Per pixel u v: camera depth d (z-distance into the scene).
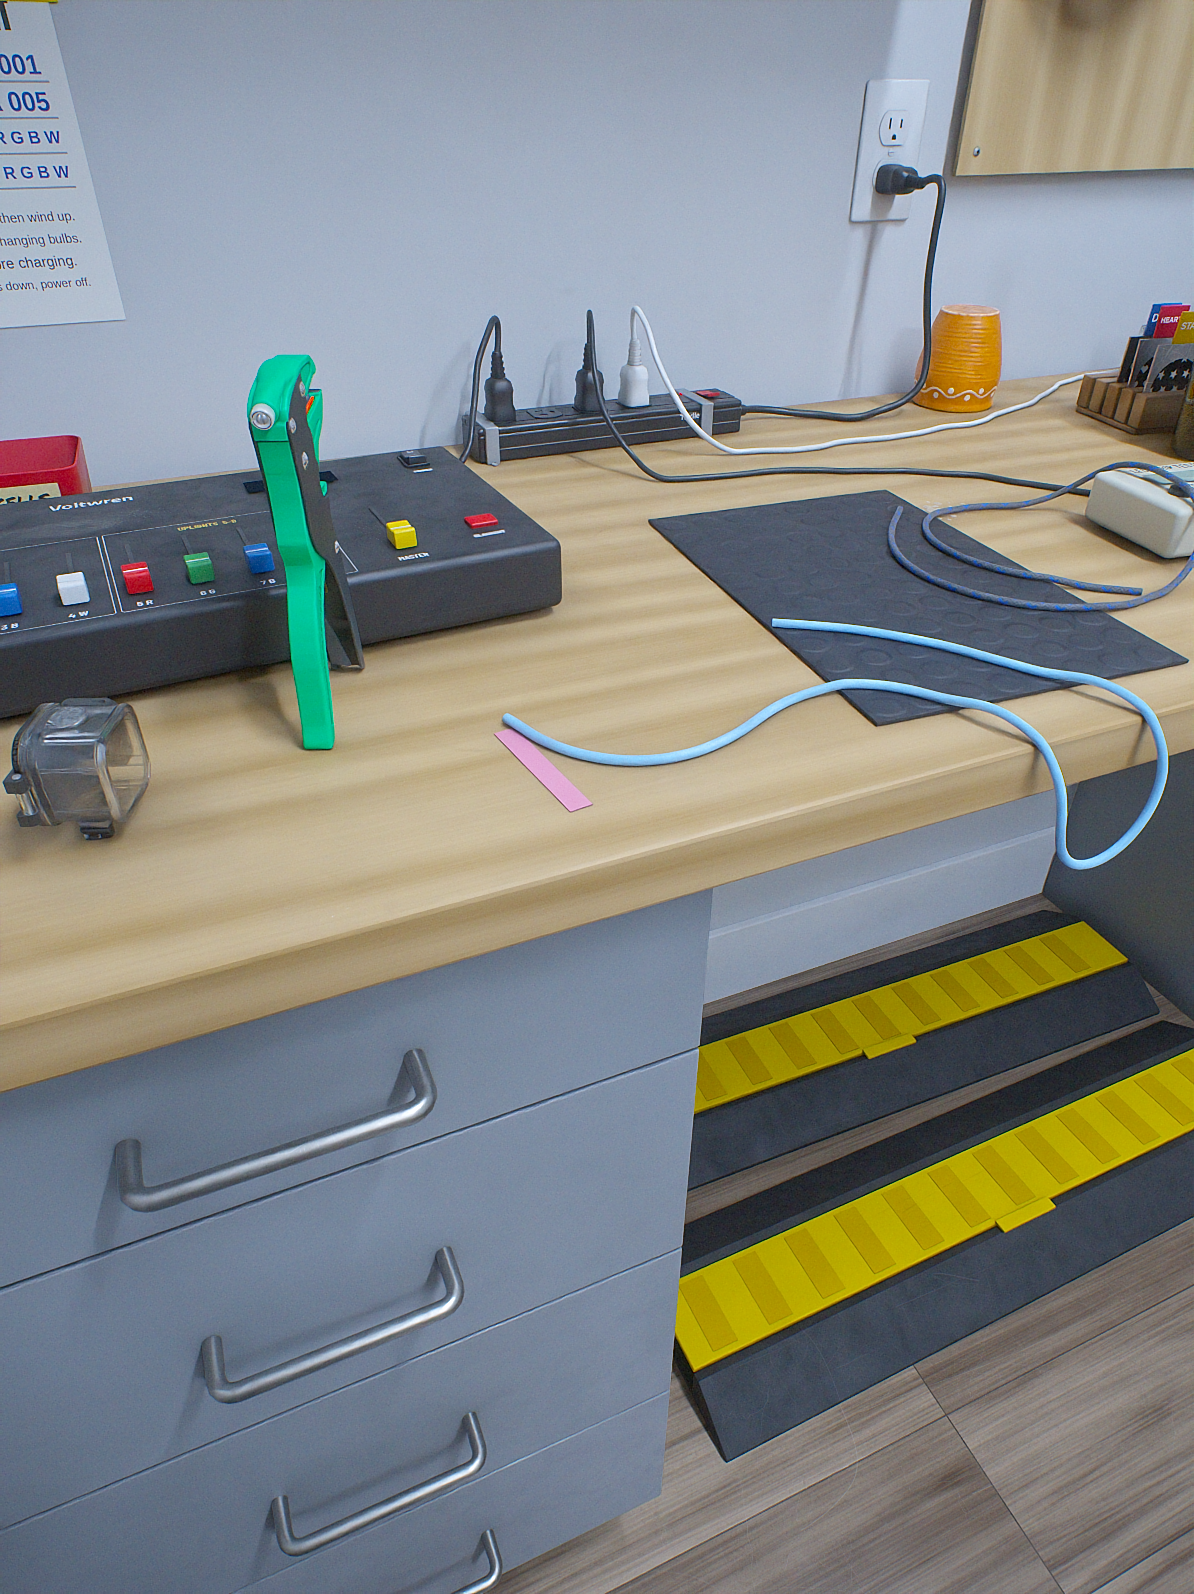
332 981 0.418
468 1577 0.853
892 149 0.973
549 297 0.925
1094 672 0.582
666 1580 0.964
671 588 0.681
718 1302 1.136
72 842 0.453
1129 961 1.629
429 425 0.943
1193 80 1.046
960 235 1.057
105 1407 0.539
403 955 0.426
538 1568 0.972
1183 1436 1.069
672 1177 0.643
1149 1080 1.391
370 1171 0.523
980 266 1.085
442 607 0.603
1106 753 0.551
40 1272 0.467
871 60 0.927
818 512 0.793
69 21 0.700
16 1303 0.472
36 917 0.413
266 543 0.609
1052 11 0.949
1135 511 0.731
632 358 0.920
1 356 0.785
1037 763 0.531
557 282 0.921
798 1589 0.959
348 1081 0.481
